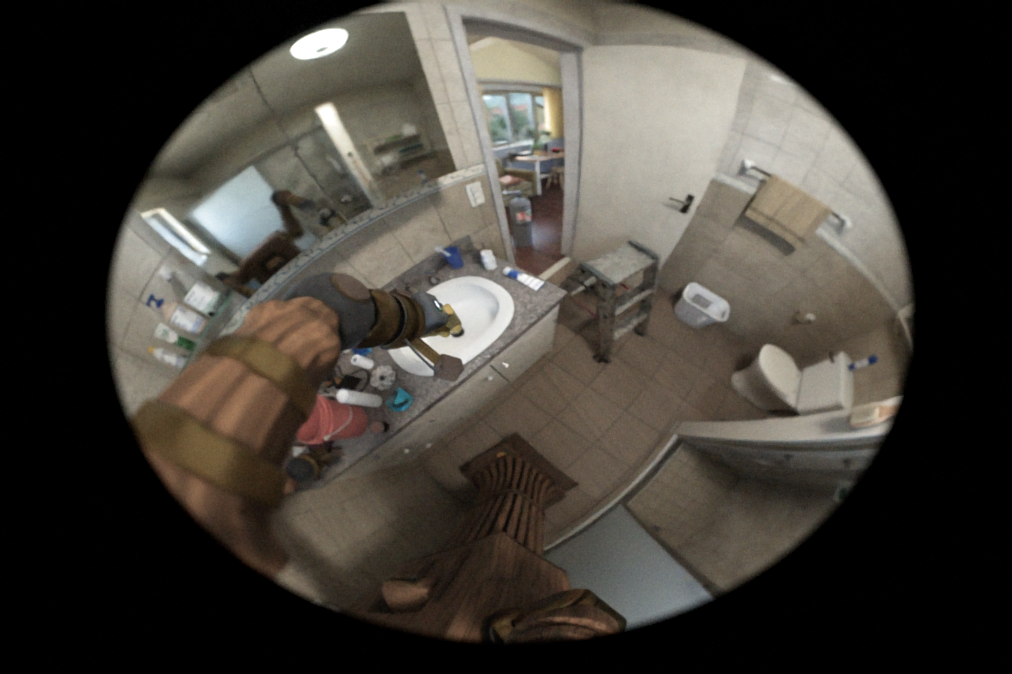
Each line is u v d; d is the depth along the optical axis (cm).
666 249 118.7
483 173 70.4
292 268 44.9
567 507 80.6
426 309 20.3
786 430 26.4
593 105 59.8
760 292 89.4
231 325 34.2
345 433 42.9
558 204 275.5
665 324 145.7
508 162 271.8
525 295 75.5
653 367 128.0
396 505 56.5
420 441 85.3
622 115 58.0
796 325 72.9
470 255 93.3
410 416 54.0
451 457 108.8
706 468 73.4
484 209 86.2
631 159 80.9
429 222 72.6
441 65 22.2
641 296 104.4
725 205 73.2
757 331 107.0
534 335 89.1
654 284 102.7
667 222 101.9
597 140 81.0
